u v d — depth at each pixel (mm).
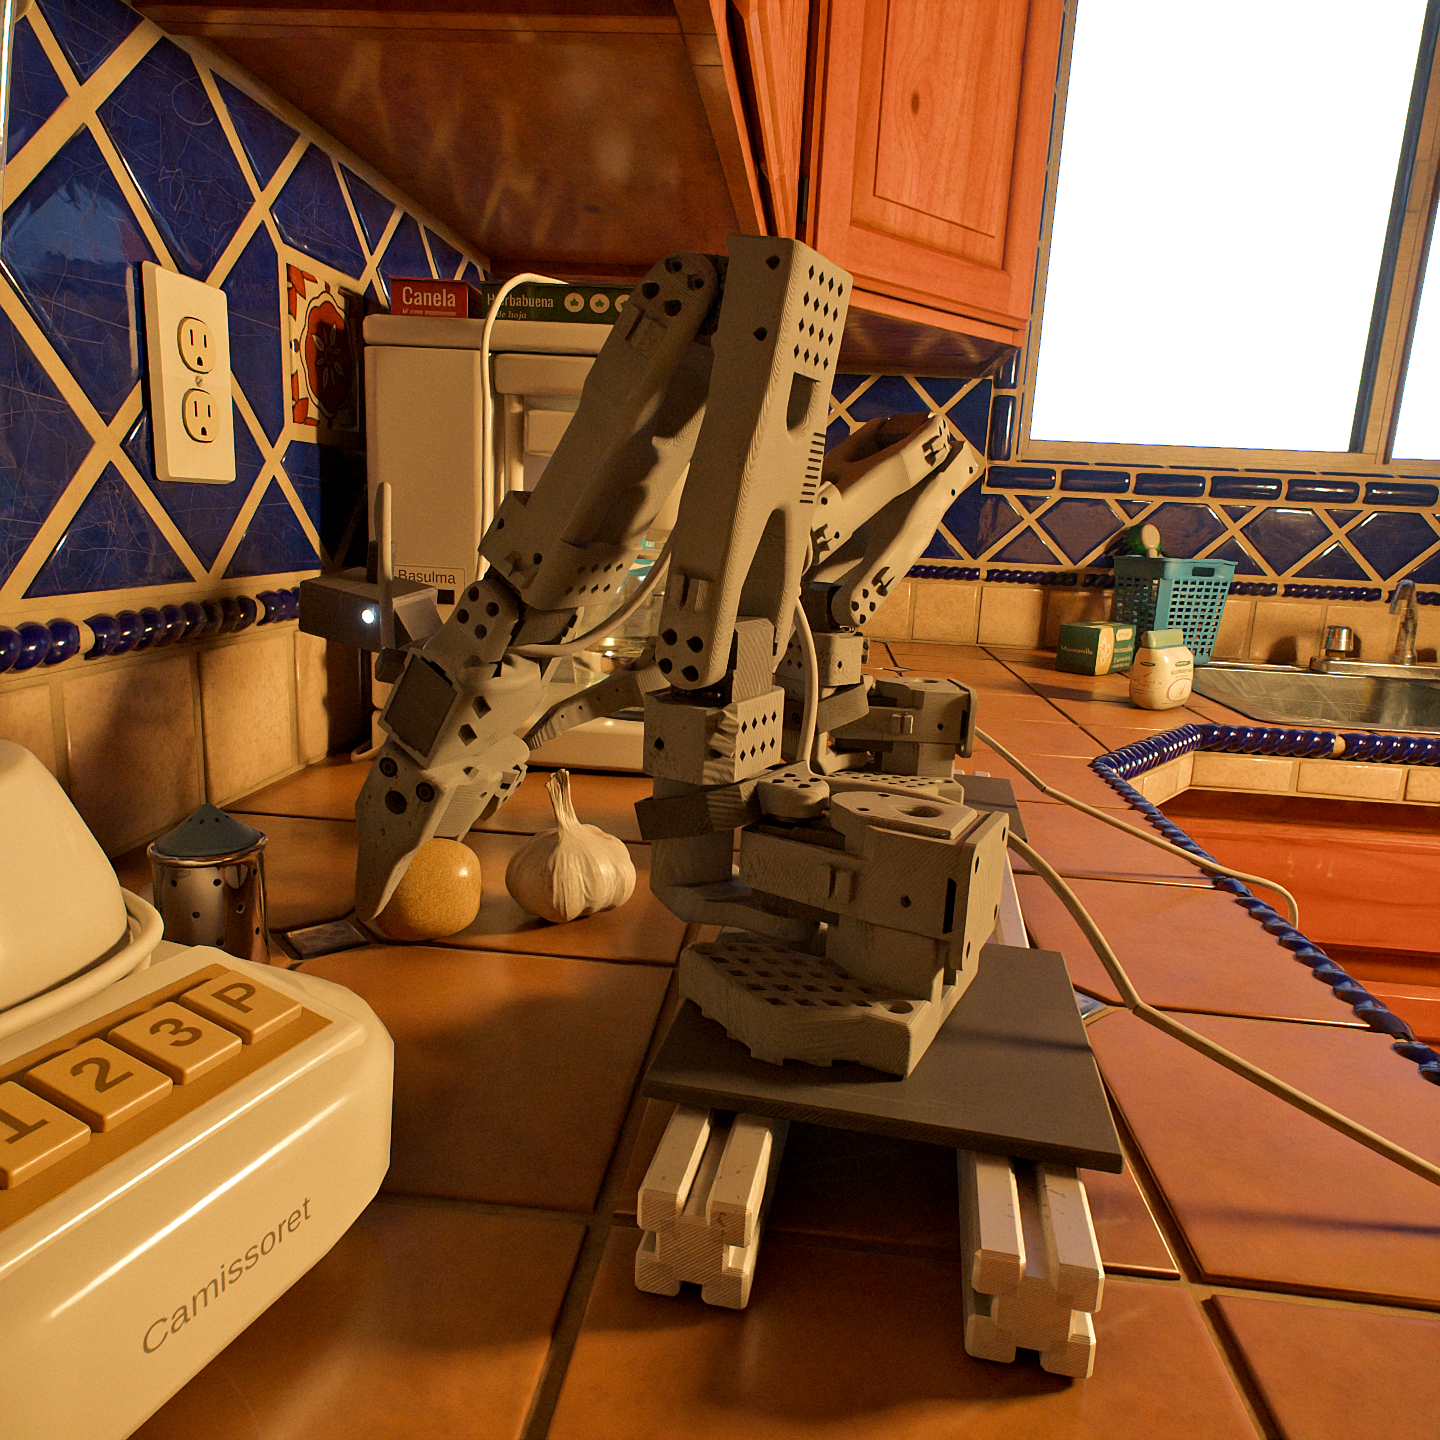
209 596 630
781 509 345
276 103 669
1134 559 1577
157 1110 223
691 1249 260
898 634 1764
